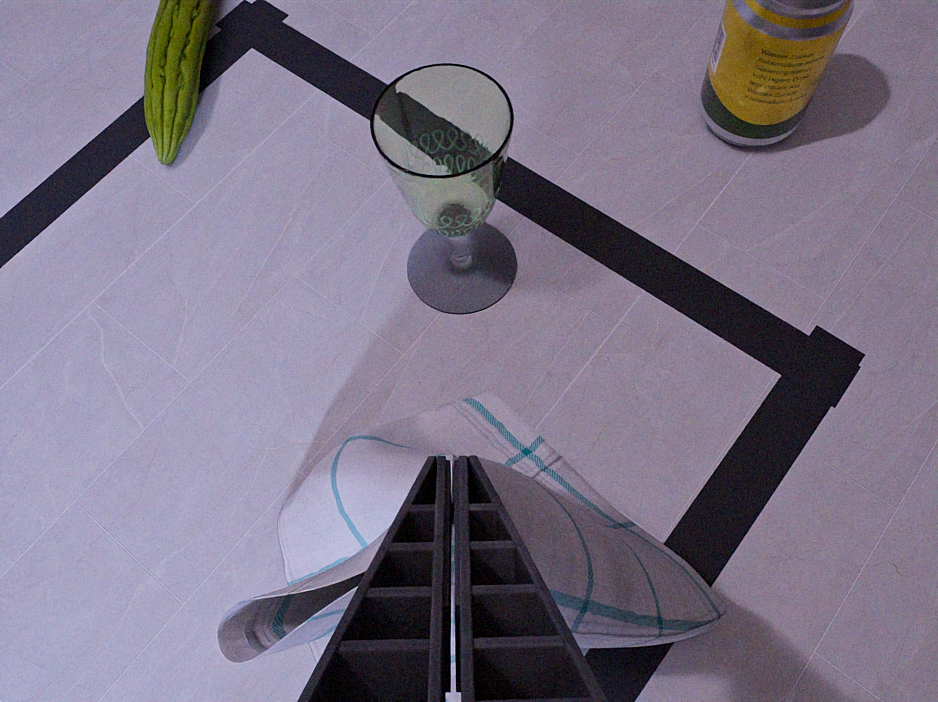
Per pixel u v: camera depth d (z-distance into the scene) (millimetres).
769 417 441
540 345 464
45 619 413
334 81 553
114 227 511
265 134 537
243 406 457
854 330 460
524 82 546
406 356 465
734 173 508
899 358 452
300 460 442
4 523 434
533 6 574
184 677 398
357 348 469
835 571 406
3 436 455
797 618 397
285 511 419
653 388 451
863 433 435
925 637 391
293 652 401
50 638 409
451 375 459
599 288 478
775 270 478
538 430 443
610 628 277
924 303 465
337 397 456
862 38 549
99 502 437
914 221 488
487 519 169
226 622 246
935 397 441
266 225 507
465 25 569
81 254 504
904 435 433
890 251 480
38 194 524
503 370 459
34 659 405
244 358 469
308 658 399
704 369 454
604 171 513
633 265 483
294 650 401
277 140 534
